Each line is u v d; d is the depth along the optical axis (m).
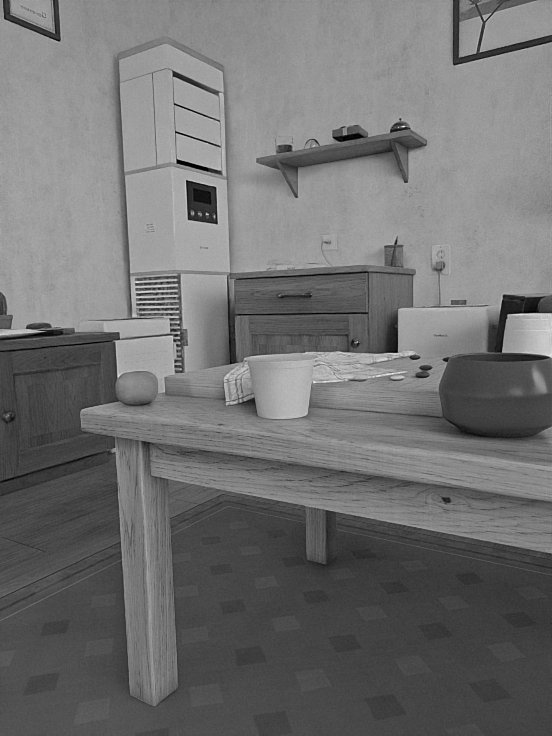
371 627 1.063
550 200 2.178
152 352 2.481
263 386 0.718
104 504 1.773
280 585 1.229
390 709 0.850
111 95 2.753
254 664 0.964
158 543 0.860
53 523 1.629
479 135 2.289
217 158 2.851
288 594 1.190
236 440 0.684
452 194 2.369
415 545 1.408
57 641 1.045
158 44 2.546
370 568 1.295
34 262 2.447
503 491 0.524
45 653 1.010
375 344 2.184
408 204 2.472
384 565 1.307
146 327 2.466
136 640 0.872
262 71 2.786
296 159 2.578
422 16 2.357
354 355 1.161
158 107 2.589
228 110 2.916
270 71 2.763
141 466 0.826
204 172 2.768
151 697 0.867
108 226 2.768
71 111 2.571
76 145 2.600
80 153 2.619
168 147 2.583
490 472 0.528
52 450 1.973
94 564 1.352
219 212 2.877
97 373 2.129
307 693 0.889
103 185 2.734
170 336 2.555
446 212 2.390
